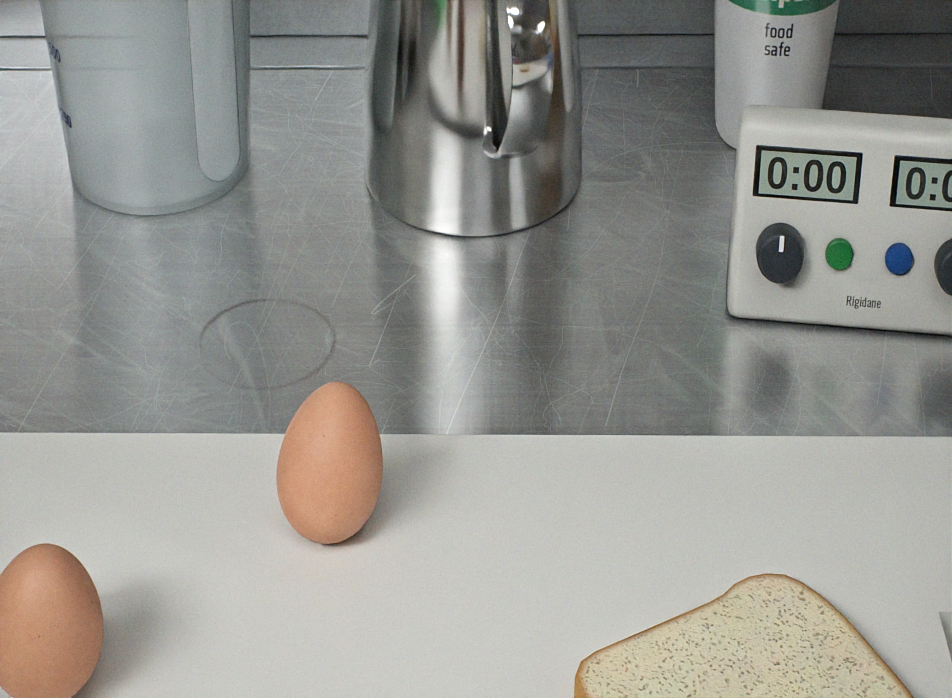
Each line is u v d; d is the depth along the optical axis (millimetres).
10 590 649
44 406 836
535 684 689
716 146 1016
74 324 885
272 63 1085
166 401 840
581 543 748
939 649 704
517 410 837
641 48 1103
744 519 760
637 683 672
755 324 889
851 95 1061
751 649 685
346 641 705
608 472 782
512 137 877
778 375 858
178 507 763
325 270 921
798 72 979
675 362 865
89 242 939
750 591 710
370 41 940
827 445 797
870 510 765
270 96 1055
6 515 759
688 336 881
